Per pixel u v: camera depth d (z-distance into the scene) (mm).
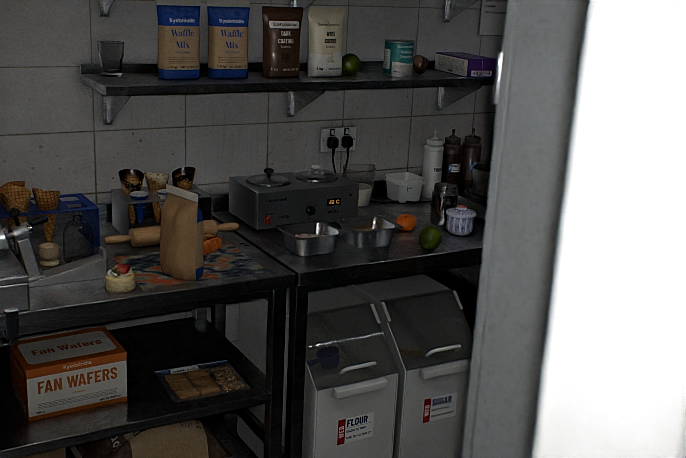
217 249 2573
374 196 3313
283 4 2960
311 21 2832
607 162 480
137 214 2679
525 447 1060
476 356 1128
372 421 2745
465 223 2841
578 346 514
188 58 2637
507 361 1073
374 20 3150
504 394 1084
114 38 2712
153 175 2732
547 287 998
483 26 3389
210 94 2918
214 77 2712
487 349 1104
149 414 2397
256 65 2949
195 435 2646
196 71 2664
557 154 962
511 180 1032
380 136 3299
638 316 472
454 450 2960
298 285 2458
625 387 486
